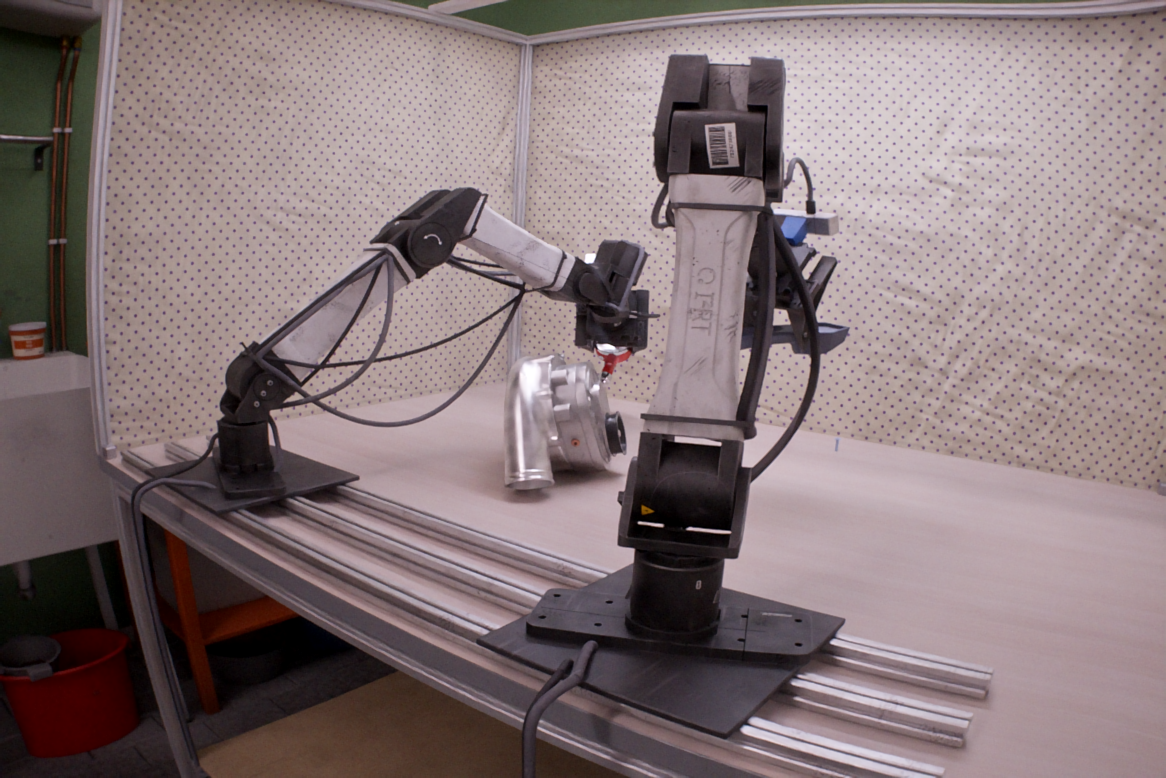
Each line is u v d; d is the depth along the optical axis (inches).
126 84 36.55
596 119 59.03
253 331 47.49
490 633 22.04
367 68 50.05
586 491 38.85
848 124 47.76
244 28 41.66
